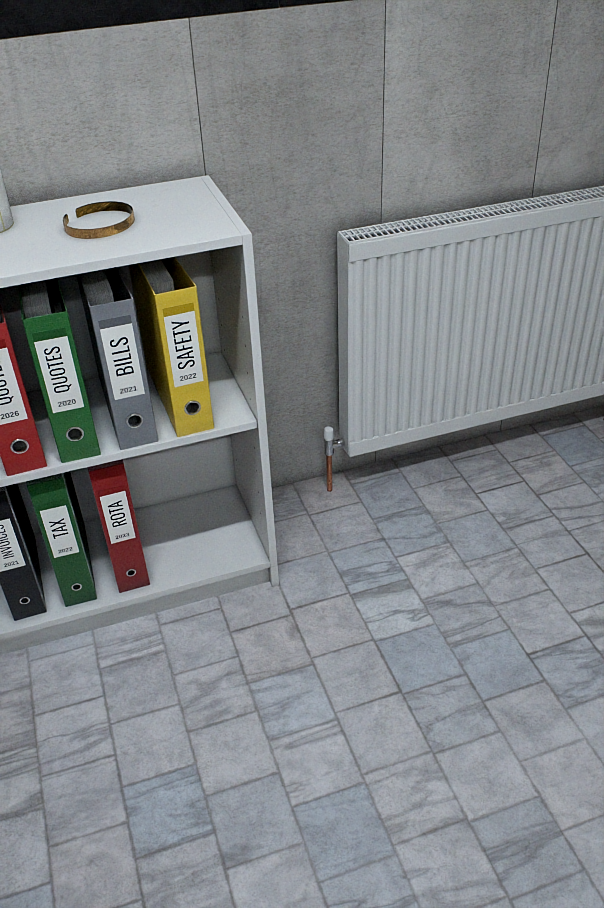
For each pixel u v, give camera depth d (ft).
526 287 6.697
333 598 6.446
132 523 5.832
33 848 4.957
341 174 5.951
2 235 4.873
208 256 5.816
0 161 5.153
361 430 7.005
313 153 5.791
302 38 5.312
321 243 6.224
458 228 6.137
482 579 6.541
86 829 5.042
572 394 7.575
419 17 5.473
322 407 7.149
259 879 4.768
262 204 5.890
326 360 6.872
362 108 5.714
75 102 5.096
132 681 5.900
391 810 5.069
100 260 4.548
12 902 4.708
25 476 5.229
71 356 4.871
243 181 5.745
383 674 5.867
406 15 5.438
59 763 5.405
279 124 5.593
